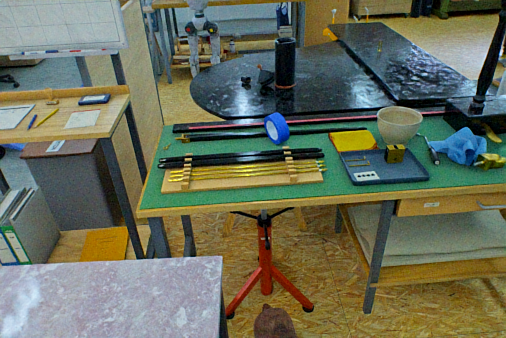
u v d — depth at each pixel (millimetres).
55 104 1519
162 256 1331
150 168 1381
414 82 1929
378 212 1763
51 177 1974
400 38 2623
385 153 1349
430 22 6223
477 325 1661
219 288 963
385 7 6382
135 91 2434
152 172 1353
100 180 2024
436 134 1511
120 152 2043
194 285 973
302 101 1848
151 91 2894
